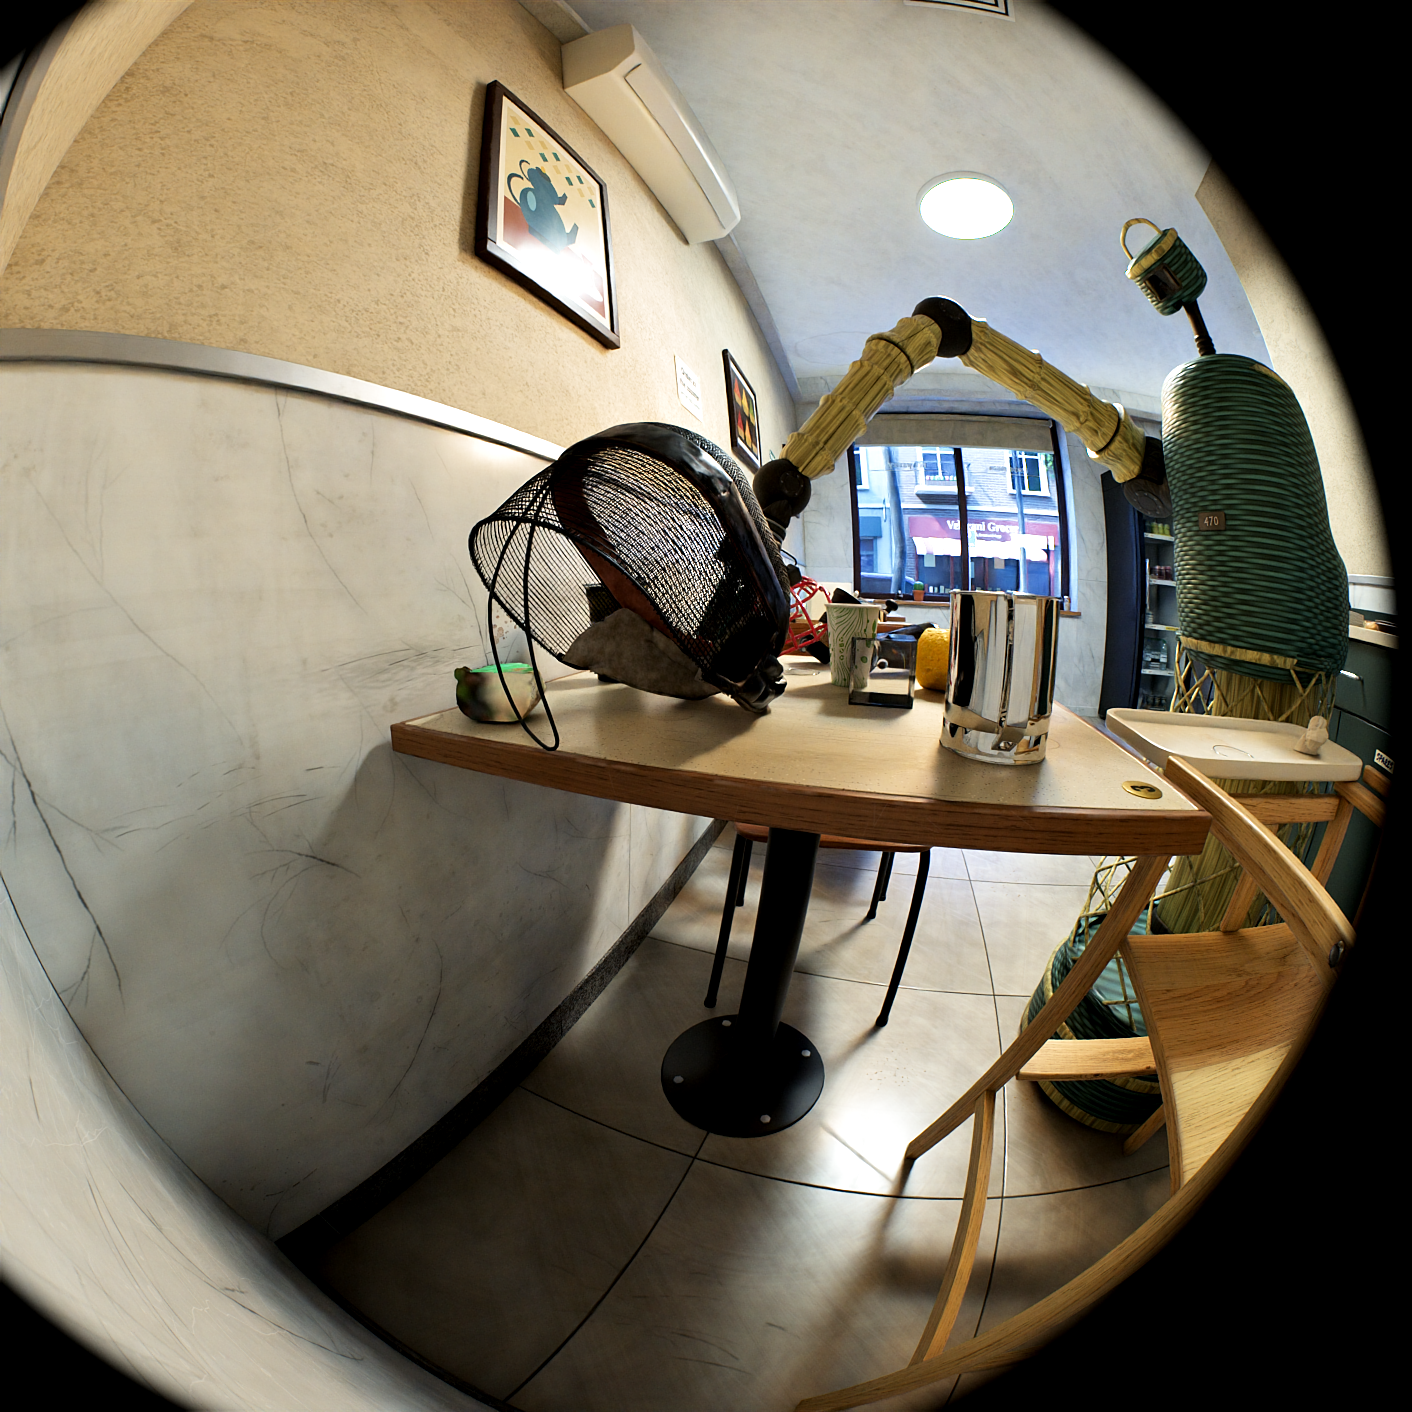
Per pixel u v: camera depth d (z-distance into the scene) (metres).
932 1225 0.282
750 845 1.242
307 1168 0.368
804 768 0.336
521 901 0.743
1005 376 0.538
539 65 0.561
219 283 0.287
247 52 0.158
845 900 1.248
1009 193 0.855
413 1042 0.544
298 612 0.422
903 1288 0.190
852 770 0.322
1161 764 0.226
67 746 0.246
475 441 0.599
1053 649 0.267
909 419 3.253
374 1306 0.254
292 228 0.326
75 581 0.247
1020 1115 0.401
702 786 0.334
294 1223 0.322
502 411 0.636
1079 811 0.198
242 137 0.230
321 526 0.433
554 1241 0.412
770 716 0.486
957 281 1.686
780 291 2.289
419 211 0.450
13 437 0.179
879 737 0.391
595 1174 0.542
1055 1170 0.241
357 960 0.480
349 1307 0.217
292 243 0.332
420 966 0.562
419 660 0.554
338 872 0.465
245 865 0.377
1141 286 0.261
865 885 1.303
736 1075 0.702
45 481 0.212
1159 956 0.187
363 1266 0.324
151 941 0.290
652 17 0.557
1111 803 0.192
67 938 0.224
